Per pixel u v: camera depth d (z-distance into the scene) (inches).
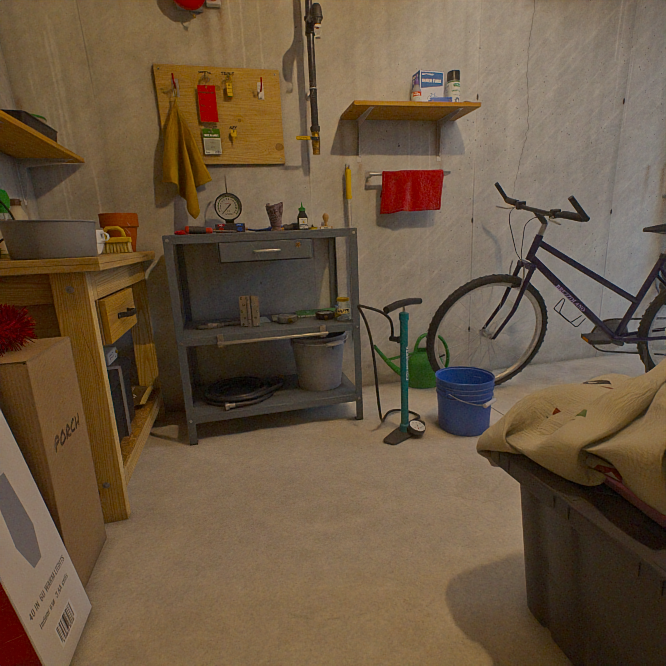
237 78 75.53
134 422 65.37
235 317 80.85
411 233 90.03
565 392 36.14
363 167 84.73
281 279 85.53
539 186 94.81
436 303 94.91
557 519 31.80
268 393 76.86
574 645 32.50
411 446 67.35
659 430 25.54
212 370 86.11
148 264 79.12
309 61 74.43
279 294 86.08
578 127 94.01
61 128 71.69
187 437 74.31
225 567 44.45
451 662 33.84
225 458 66.45
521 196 94.29
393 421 76.58
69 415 42.52
